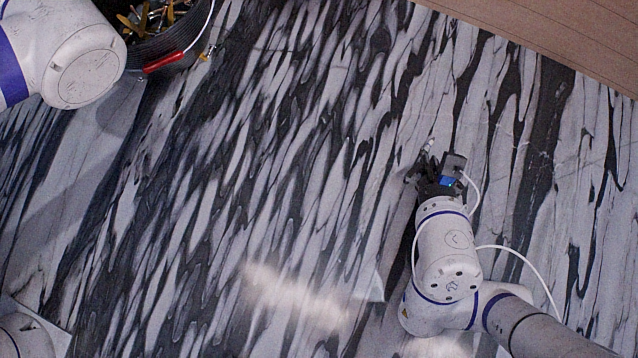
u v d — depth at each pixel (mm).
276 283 930
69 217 961
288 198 972
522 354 570
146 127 1011
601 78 1026
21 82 371
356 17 1078
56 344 883
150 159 993
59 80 377
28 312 899
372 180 981
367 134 1006
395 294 924
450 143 1001
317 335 905
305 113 1018
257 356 894
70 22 371
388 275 933
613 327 898
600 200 969
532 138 1005
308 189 977
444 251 691
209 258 942
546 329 552
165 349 896
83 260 939
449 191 821
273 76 1040
